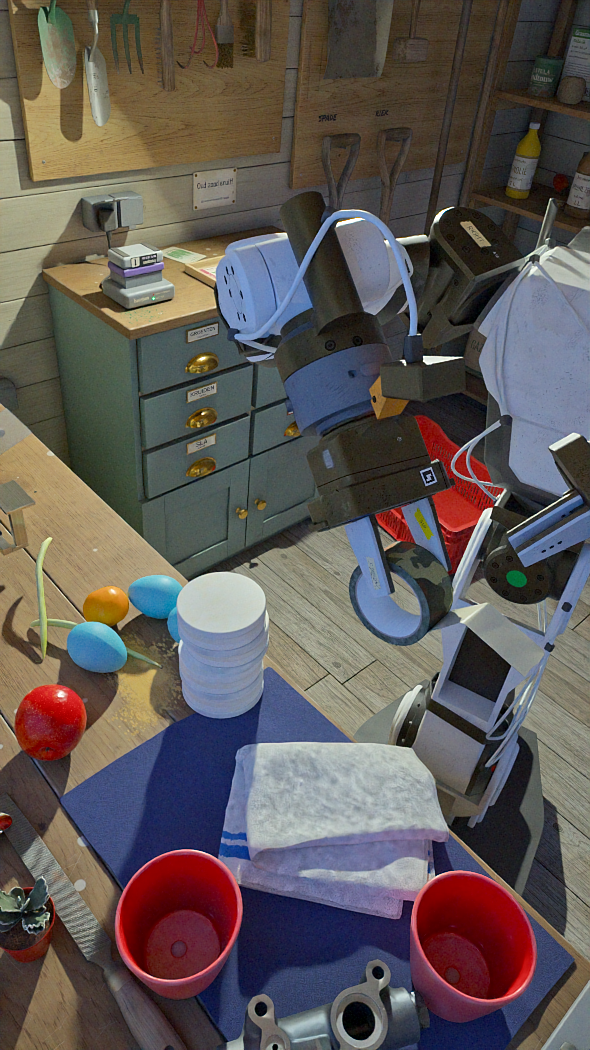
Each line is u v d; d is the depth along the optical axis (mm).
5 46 1532
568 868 1699
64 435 2147
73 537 1129
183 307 1730
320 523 540
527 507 1032
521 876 1502
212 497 2131
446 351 3357
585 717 2043
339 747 843
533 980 696
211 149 1966
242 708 891
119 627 996
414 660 2150
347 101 2195
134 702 903
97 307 1690
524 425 919
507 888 765
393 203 2597
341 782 803
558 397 867
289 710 911
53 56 1554
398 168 2376
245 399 1998
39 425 2071
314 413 548
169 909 702
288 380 564
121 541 1131
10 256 1768
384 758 837
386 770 819
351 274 560
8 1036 628
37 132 1644
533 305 842
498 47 2363
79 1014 645
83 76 1648
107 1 1602
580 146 2812
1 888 721
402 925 724
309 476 2416
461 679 1192
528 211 2641
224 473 2100
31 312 1879
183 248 2035
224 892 662
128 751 851
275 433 2164
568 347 830
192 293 1798
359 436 545
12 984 658
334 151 2261
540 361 855
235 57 1875
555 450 549
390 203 2419
